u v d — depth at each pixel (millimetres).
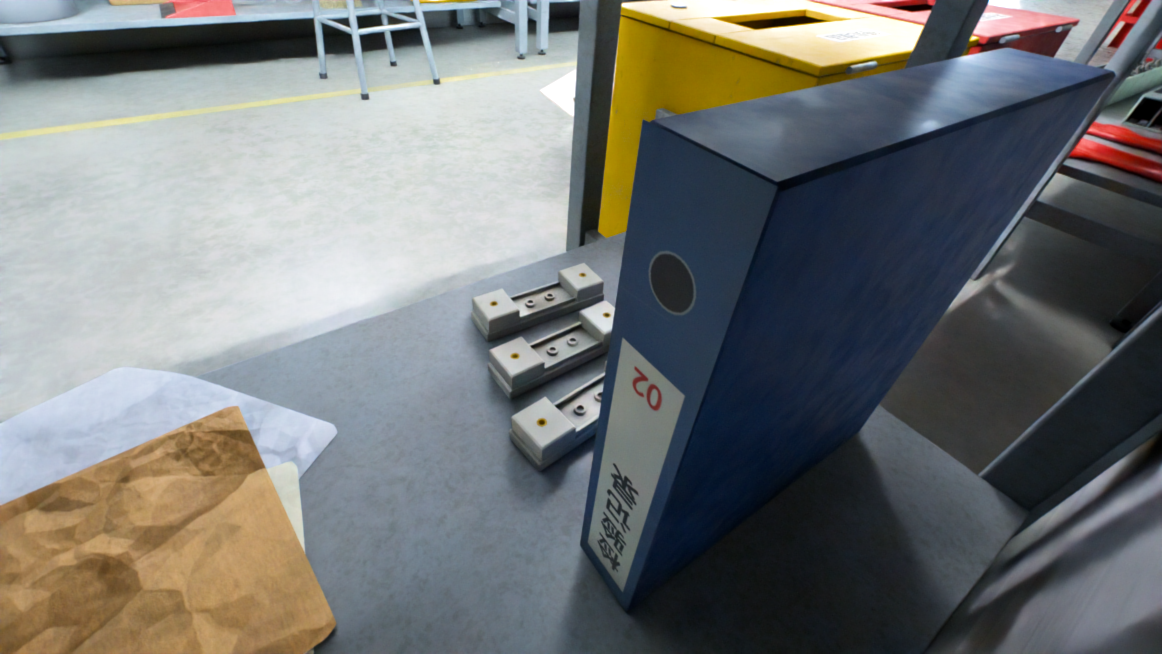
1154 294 938
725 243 153
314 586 336
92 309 875
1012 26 766
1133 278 1148
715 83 628
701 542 343
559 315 562
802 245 161
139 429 421
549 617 332
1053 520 526
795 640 330
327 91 1789
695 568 362
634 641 325
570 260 649
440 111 1703
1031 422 802
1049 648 297
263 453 411
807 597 351
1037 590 394
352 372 484
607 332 505
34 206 1113
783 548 377
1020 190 284
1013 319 1005
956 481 430
